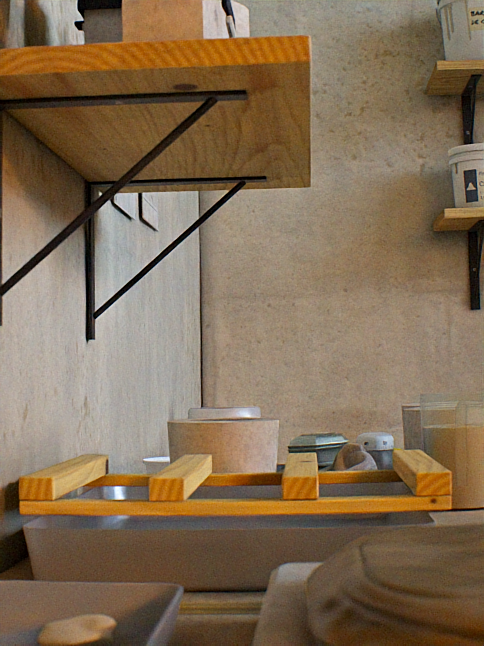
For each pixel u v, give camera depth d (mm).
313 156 3207
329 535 935
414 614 506
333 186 3190
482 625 482
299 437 2179
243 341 3164
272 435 1481
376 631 522
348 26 3242
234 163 1441
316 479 1029
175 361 2545
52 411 1318
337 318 3141
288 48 976
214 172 1504
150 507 1043
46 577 964
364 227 3165
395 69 3212
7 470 1110
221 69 993
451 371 3086
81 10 1232
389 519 1348
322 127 3214
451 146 3166
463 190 2947
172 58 987
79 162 1422
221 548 946
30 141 1260
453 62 2910
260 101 1113
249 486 1412
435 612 501
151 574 953
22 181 1221
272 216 3201
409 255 3141
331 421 3108
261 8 3282
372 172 3182
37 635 776
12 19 1198
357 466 1575
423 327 3111
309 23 3258
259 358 3153
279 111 1156
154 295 2230
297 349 3143
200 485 1311
